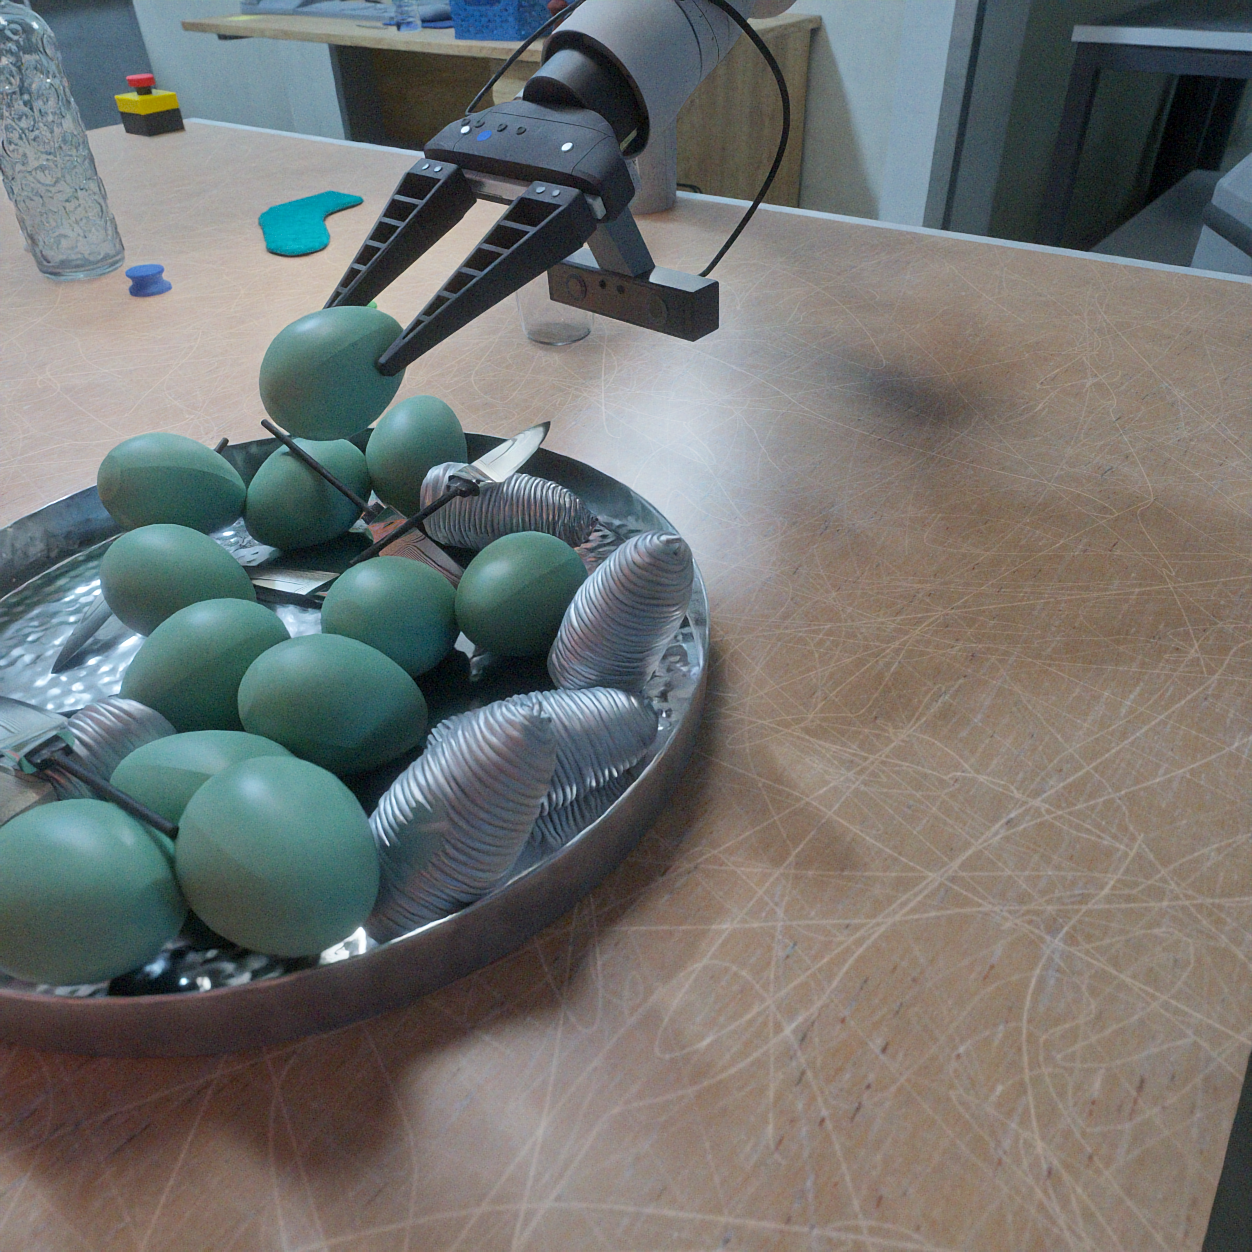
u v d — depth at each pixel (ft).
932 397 2.353
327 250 3.455
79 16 8.743
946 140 6.797
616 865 1.255
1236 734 1.424
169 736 1.218
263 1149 0.998
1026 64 7.265
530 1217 0.940
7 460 2.240
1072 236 9.770
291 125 12.430
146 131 5.148
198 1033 1.043
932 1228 0.921
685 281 1.905
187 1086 1.053
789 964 1.148
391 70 10.276
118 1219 0.950
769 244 3.352
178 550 1.560
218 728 1.391
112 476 1.637
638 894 1.233
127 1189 0.972
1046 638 1.613
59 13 8.617
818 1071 1.045
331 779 1.050
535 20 7.134
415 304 2.984
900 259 3.181
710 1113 1.013
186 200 4.075
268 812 0.971
